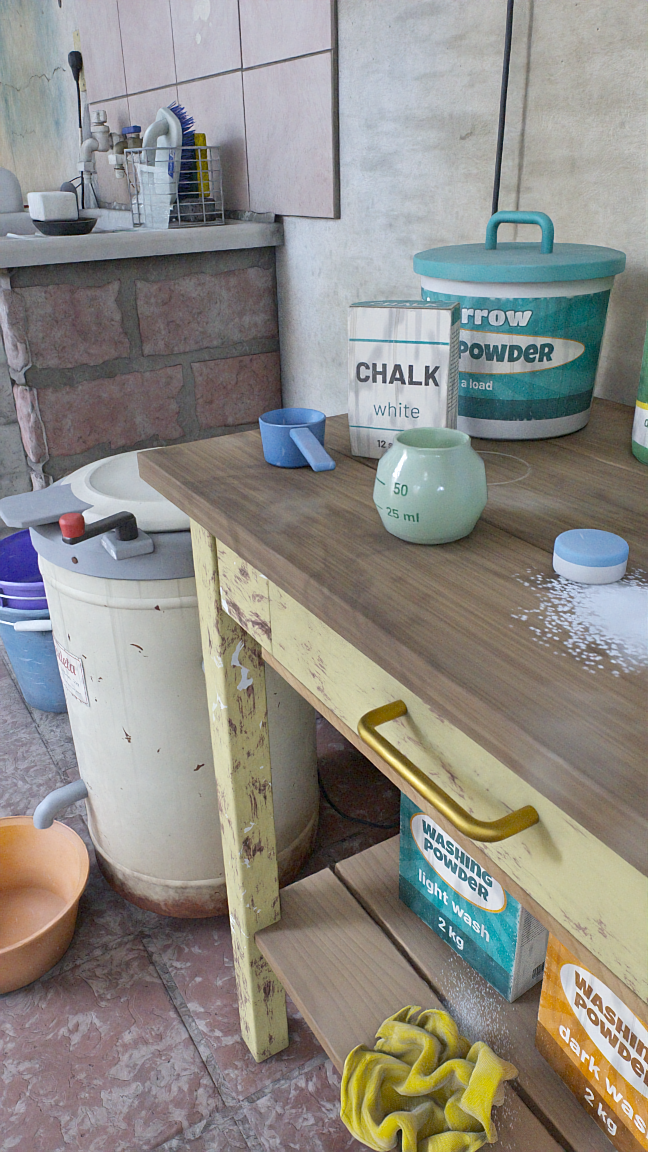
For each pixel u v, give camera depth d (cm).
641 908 37.0
